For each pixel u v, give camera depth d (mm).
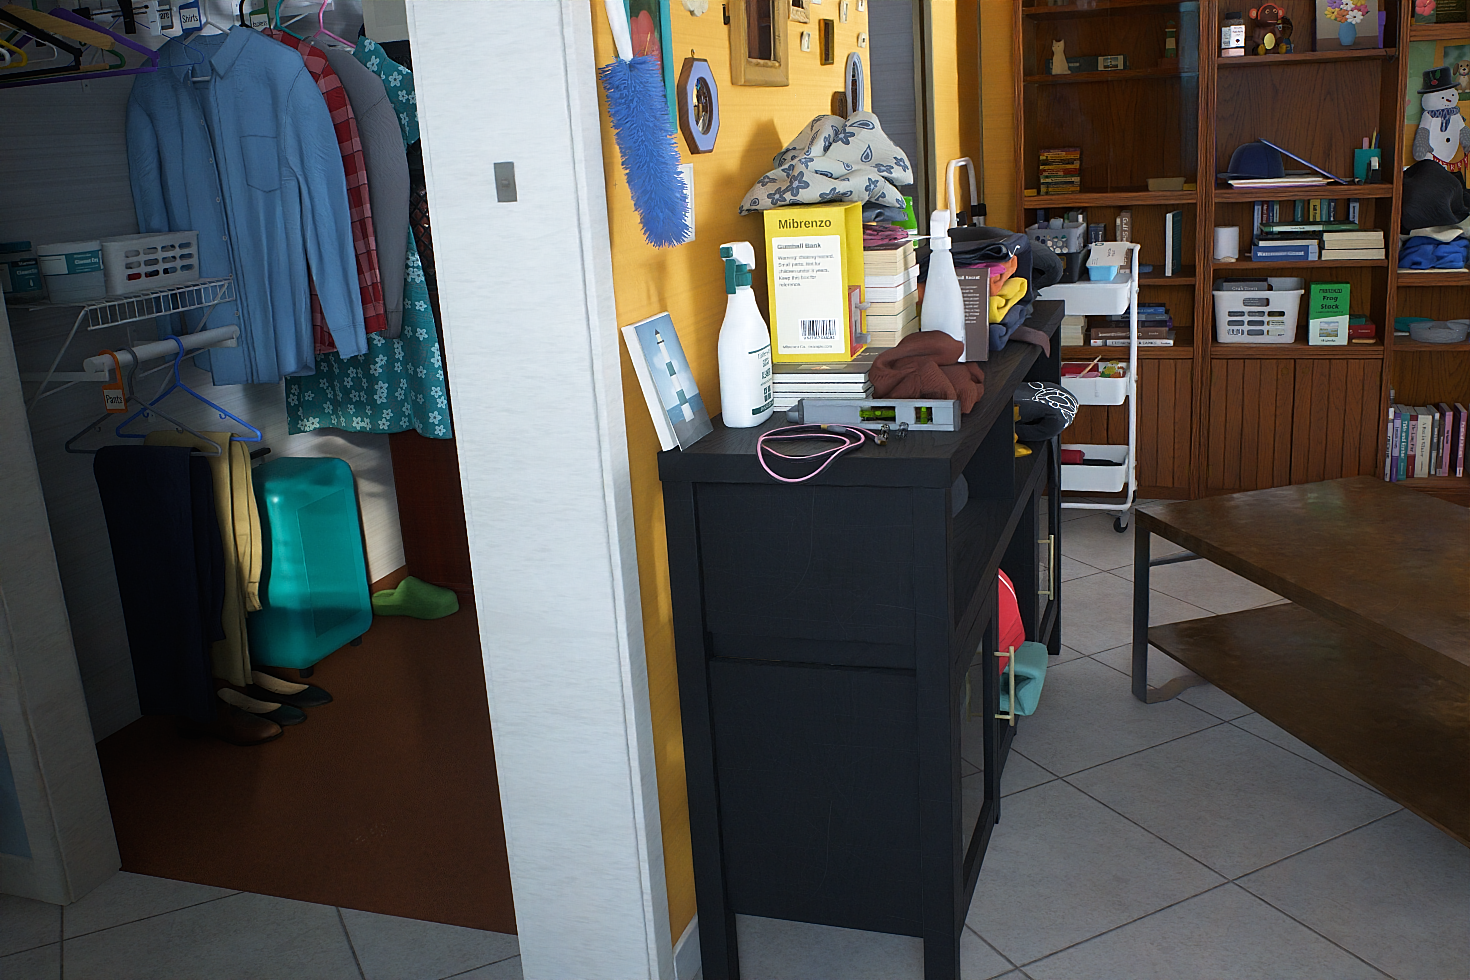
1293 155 4083
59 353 2663
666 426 1788
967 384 1902
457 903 2309
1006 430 2387
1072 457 4297
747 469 1758
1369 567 2394
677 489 1802
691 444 1827
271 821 2635
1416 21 3808
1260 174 4128
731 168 2165
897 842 1859
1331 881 2204
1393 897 2145
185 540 2778
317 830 2590
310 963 2156
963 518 2321
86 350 2988
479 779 2765
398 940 2209
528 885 1942
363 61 3276
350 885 2385
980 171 4767
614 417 1723
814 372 1977
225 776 2842
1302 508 2768
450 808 2649
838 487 1744
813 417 1877
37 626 2283
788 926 2186
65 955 2209
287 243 2966
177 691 2896
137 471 2763
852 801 1864
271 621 3291
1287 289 4486
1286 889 2192
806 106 2563
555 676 1827
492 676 1860
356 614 3504
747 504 1791
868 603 1775
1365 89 4284
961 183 4396
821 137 2215
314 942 2215
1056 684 3055
